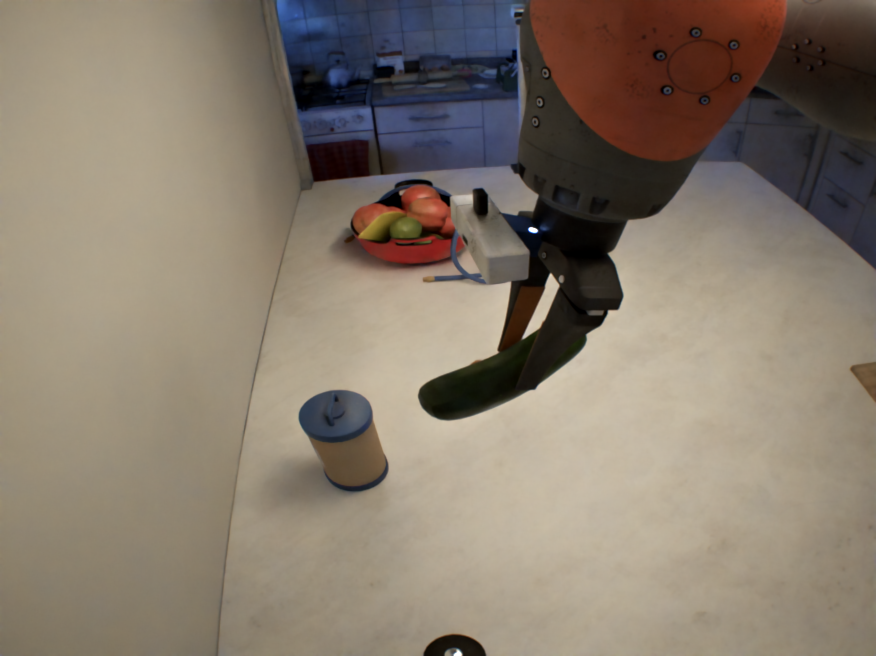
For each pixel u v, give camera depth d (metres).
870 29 0.235
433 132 2.423
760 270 1.120
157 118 0.623
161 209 0.639
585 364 0.930
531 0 0.261
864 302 1.013
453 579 0.644
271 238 1.179
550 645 0.561
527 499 0.732
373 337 1.019
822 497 0.675
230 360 0.845
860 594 0.545
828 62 0.270
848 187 2.378
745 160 2.571
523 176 0.345
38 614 0.304
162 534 0.528
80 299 0.452
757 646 0.520
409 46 2.594
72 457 0.406
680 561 0.632
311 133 2.376
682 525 0.674
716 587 0.595
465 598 0.621
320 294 1.136
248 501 0.751
